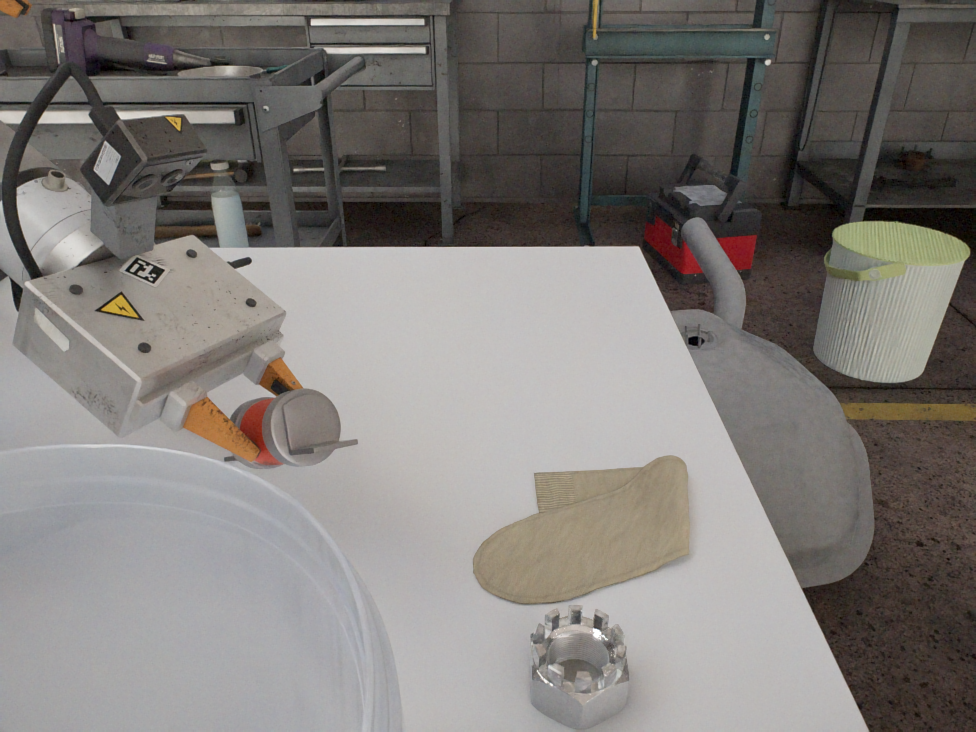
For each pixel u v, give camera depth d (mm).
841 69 3257
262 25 3164
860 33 3185
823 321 2180
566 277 832
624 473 521
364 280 827
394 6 2621
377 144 3469
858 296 2030
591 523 472
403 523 480
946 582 1451
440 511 490
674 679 378
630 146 3443
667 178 3511
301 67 1475
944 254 1965
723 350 1530
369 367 657
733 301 1724
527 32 3219
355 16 2673
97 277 387
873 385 2095
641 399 609
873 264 1967
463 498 502
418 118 3407
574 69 3286
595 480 514
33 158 415
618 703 357
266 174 1364
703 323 1630
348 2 2647
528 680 378
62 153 1359
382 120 3415
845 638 1335
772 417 1408
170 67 1490
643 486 495
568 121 3396
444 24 2680
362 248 915
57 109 1311
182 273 423
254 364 428
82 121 1307
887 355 2061
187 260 433
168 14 2653
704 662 387
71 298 368
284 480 519
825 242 3094
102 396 368
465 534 471
